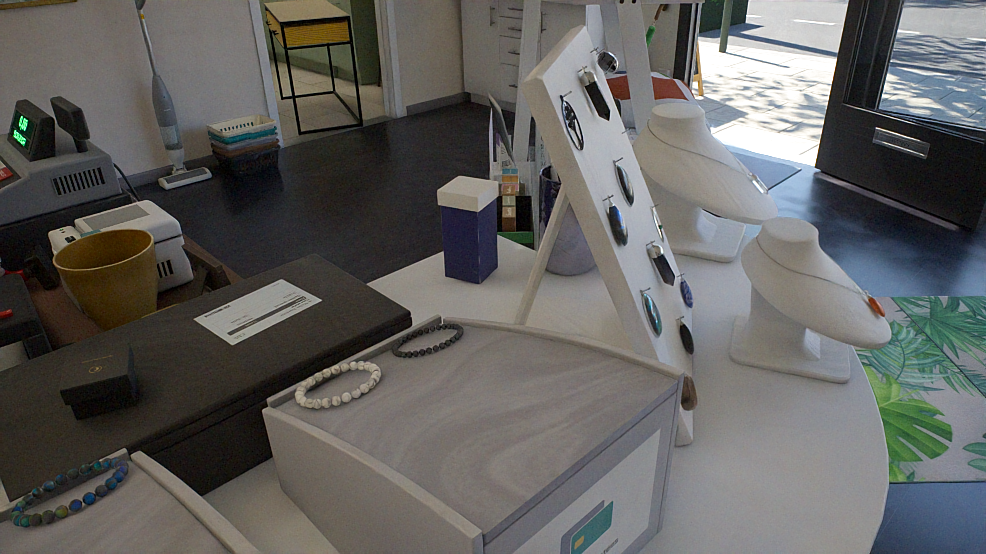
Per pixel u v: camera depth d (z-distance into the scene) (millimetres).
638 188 716
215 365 606
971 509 1656
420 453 423
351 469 438
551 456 402
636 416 433
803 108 4936
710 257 942
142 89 3663
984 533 1591
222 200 3583
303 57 6402
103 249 1137
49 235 1195
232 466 591
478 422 445
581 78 602
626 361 493
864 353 2241
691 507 558
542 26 4382
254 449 602
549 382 479
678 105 956
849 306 669
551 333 548
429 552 391
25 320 970
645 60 1596
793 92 5358
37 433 529
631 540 499
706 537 531
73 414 549
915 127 3193
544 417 439
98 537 357
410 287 895
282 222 3309
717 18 8079
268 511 564
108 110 3580
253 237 3163
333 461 458
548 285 892
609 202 553
